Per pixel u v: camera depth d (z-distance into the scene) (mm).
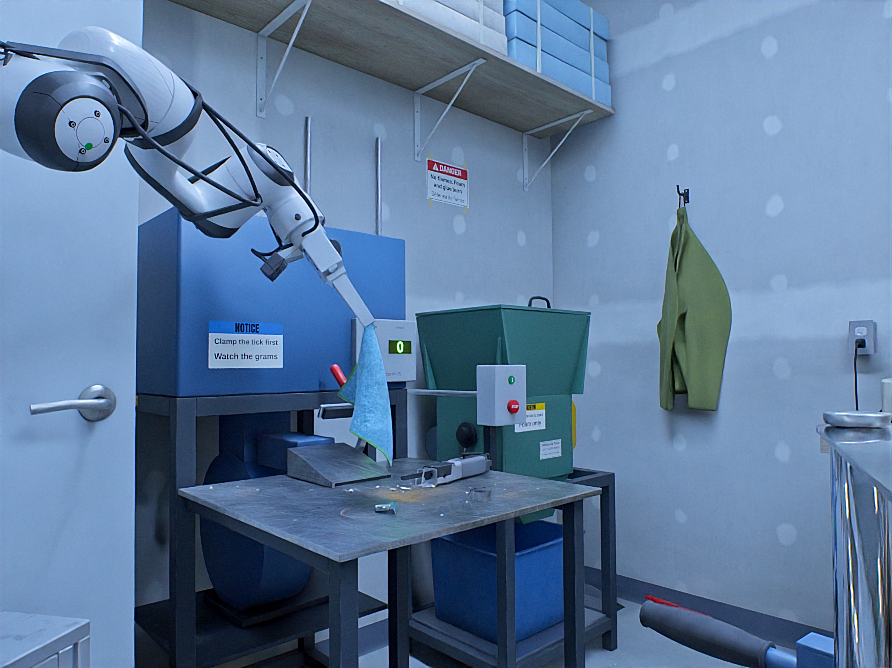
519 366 1905
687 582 2514
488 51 2177
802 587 2199
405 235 2431
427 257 2505
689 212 2547
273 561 1465
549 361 2178
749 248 2366
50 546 1032
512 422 1873
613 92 2825
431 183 2533
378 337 1565
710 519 2452
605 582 2248
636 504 2693
